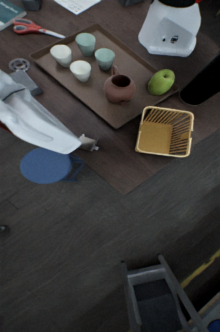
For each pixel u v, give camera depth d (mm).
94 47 357
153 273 838
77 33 371
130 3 418
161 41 375
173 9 303
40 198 1004
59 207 1003
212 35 1347
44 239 963
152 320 710
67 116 352
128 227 1012
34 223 975
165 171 1098
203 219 1057
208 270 1000
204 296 971
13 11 382
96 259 964
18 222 969
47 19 395
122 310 925
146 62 369
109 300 929
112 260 970
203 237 1035
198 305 960
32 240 957
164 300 728
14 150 1047
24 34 382
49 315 894
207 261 1010
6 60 366
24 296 901
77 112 356
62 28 393
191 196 1079
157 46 390
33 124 100
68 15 401
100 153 342
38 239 960
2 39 375
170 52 393
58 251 956
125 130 356
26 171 601
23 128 87
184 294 674
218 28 1365
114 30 404
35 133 94
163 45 386
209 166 1128
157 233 1018
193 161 1126
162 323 711
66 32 392
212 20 1377
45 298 907
